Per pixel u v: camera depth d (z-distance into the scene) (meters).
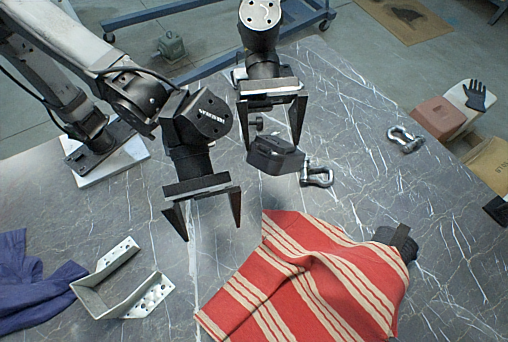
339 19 2.418
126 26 2.117
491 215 0.647
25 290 0.532
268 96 0.440
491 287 0.575
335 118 0.781
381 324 0.478
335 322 0.529
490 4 2.625
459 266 0.595
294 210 0.648
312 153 0.724
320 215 0.643
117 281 0.564
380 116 0.789
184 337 0.521
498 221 0.639
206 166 0.417
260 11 0.393
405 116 0.792
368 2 2.553
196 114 0.340
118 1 2.467
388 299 0.490
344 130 0.762
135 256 0.589
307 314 0.542
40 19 0.325
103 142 0.657
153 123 0.361
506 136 1.852
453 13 2.525
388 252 0.542
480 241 0.622
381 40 2.297
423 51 2.247
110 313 0.491
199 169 0.409
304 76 0.857
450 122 1.390
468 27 2.429
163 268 0.579
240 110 0.446
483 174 1.424
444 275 0.585
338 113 0.790
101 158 0.674
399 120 0.784
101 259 0.582
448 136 1.487
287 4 2.209
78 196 0.650
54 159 0.696
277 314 0.540
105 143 0.664
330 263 0.524
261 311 0.542
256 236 0.616
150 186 0.667
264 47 0.431
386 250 0.548
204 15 2.393
